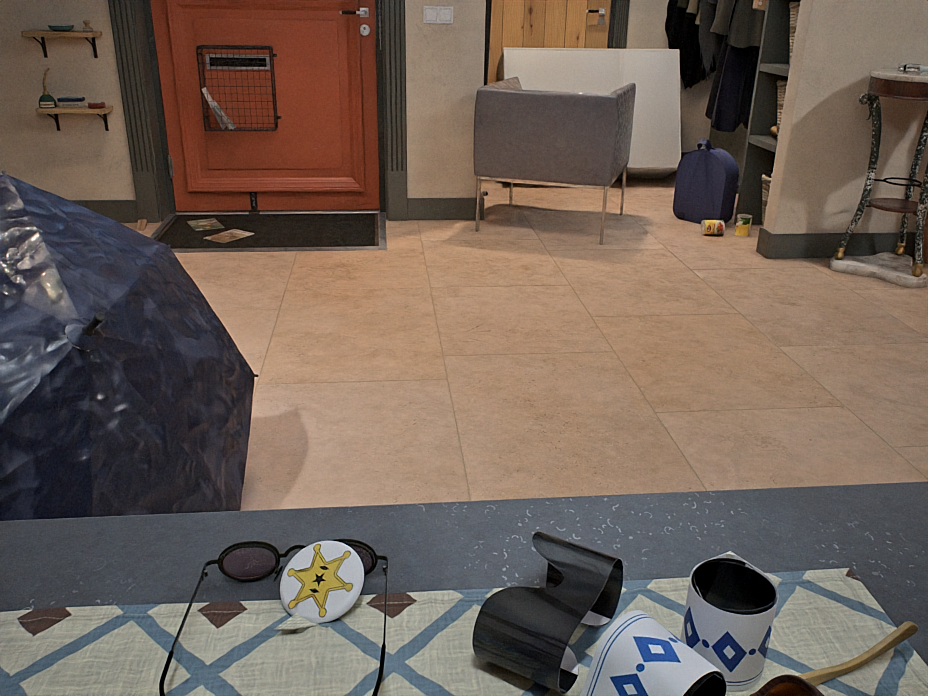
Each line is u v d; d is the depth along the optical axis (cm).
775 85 427.4
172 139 441.4
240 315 316.9
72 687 47.8
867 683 49.1
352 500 203.4
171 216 449.0
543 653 46.6
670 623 53.5
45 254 173.7
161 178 440.7
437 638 51.9
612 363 281.6
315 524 62.9
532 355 286.7
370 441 230.1
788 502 66.8
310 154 452.4
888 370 280.2
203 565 58.2
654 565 59.1
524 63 525.2
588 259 391.6
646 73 531.8
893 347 298.8
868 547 61.5
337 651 50.7
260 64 431.2
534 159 407.5
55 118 415.3
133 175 427.9
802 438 235.9
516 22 550.3
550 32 555.0
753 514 65.1
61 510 156.8
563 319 318.9
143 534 61.4
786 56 422.1
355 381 265.3
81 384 160.9
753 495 67.6
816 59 363.8
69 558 58.7
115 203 433.3
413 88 427.2
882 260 382.8
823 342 302.0
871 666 50.4
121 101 415.5
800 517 64.9
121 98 415.0
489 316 320.5
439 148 440.7
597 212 476.3
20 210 181.7
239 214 456.4
